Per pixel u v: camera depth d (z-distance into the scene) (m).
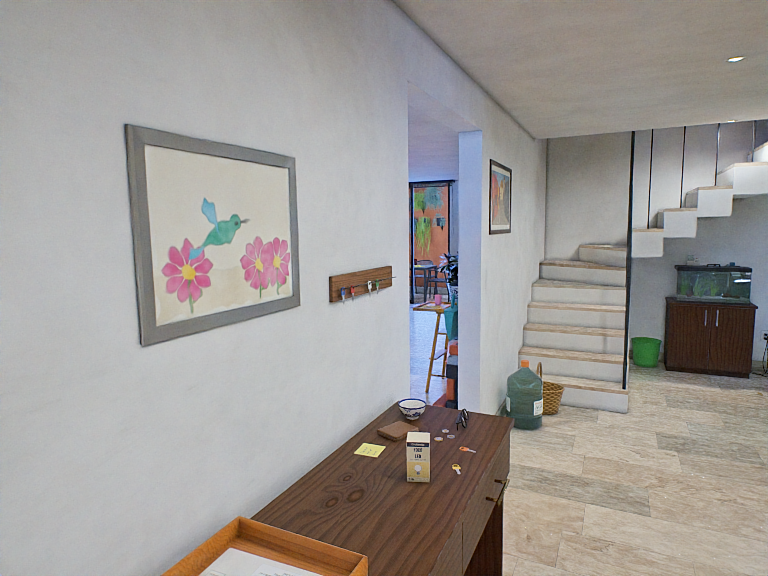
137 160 0.880
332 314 1.524
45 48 0.744
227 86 1.087
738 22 2.076
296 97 1.316
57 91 0.762
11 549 0.727
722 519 2.505
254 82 1.165
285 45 1.265
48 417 0.768
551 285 4.931
